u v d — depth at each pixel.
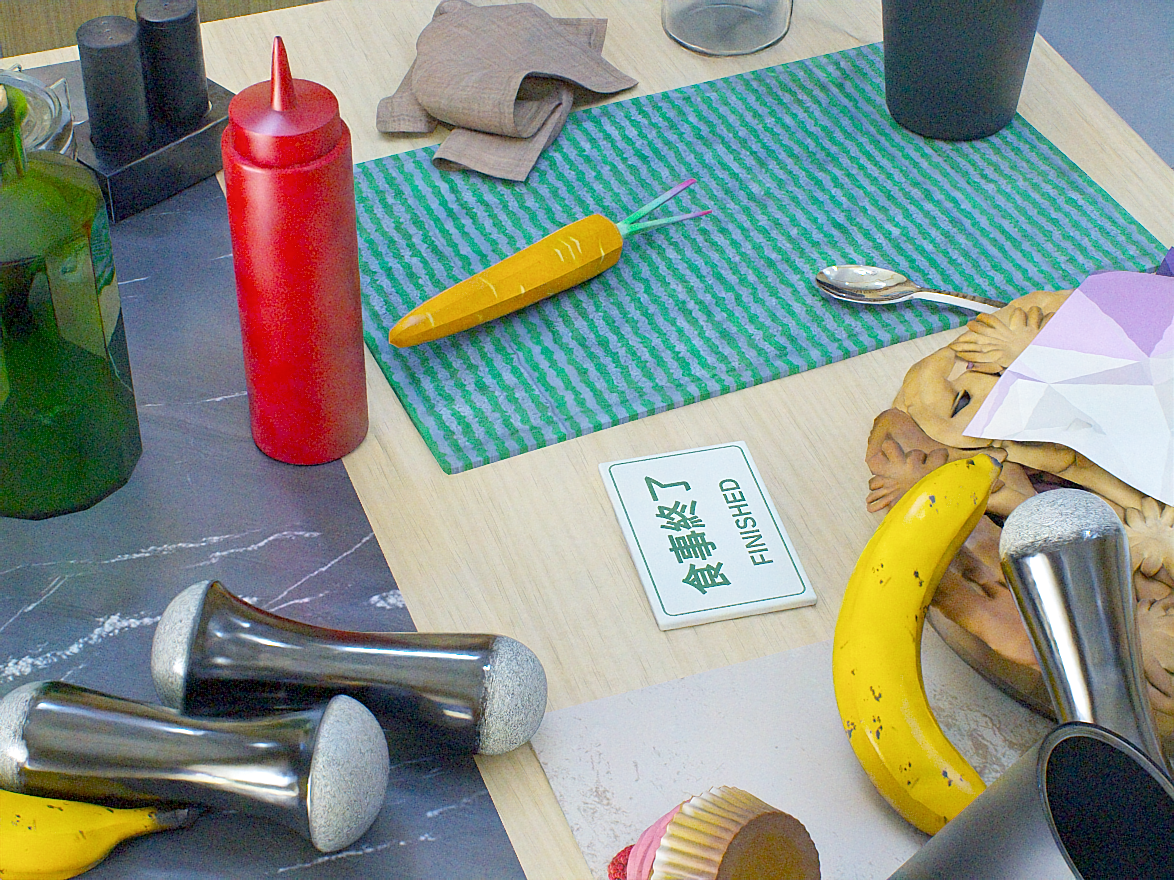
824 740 1.011
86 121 1.319
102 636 1.062
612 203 1.308
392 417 1.178
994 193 1.313
